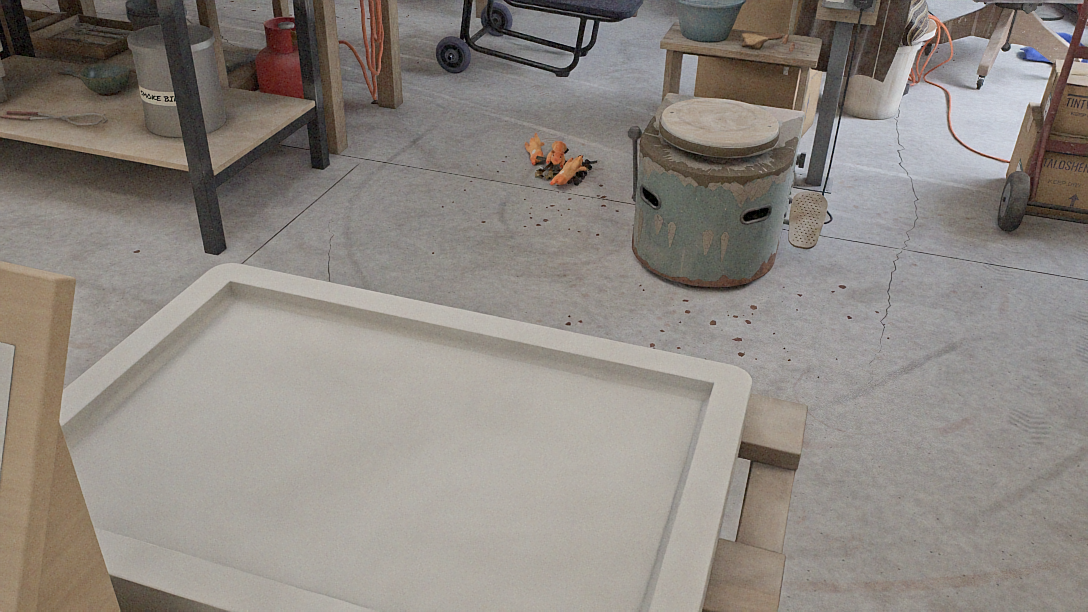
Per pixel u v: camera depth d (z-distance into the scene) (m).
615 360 0.814
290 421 0.765
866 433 2.086
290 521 0.675
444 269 2.619
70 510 0.452
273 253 2.668
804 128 3.446
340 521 0.676
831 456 2.021
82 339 2.305
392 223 2.831
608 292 2.541
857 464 2.002
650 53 4.189
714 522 0.660
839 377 2.253
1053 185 2.925
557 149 3.121
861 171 3.218
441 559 0.649
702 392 0.801
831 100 2.950
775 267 2.672
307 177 3.075
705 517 0.663
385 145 3.300
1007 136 3.504
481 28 4.428
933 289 2.595
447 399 0.793
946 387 2.231
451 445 0.746
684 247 2.491
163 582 0.605
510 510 0.689
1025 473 1.991
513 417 0.776
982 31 4.063
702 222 2.436
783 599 1.701
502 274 2.605
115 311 2.409
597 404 0.793
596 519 0.684
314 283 0.905
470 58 3.867
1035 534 1.848
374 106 3.595
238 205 2.903
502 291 2.532
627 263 2.671
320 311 0.890
